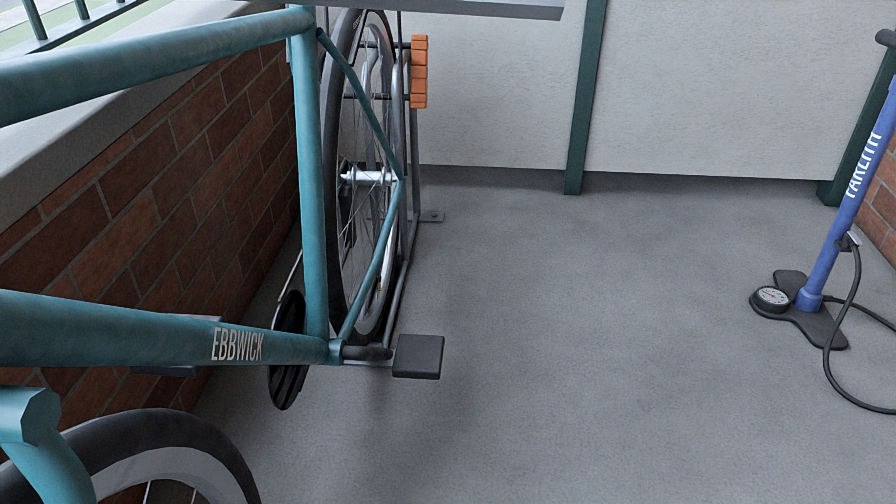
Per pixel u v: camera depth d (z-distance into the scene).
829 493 1.051
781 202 1.843
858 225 1.736
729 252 1.631
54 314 0.339
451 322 1.402
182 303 1.131
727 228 1.726
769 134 1.722
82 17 0.933
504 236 1.690
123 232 0.940
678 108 1.700
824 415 1.188
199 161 1.169
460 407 1.201
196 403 1.205
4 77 0.303
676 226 1.734
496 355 1.317
